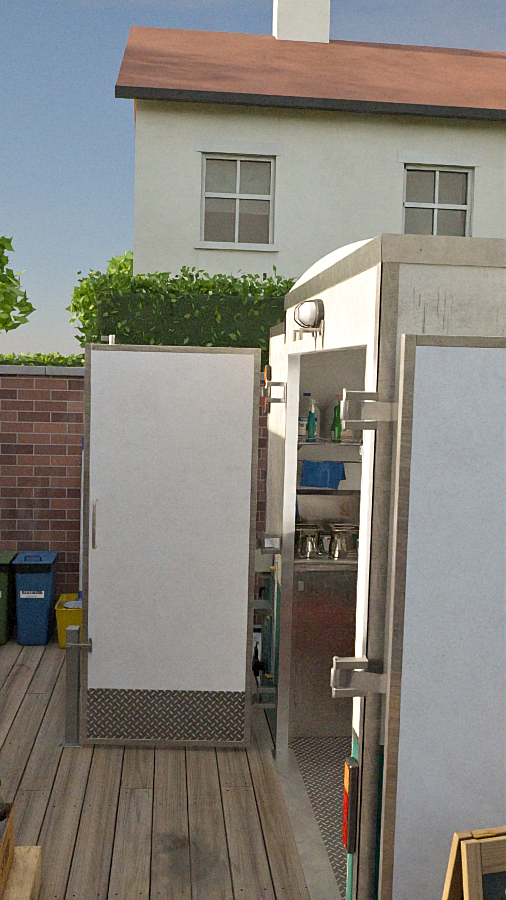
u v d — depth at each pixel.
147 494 3.945
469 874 1.765
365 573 2.334
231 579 3.984
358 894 2.365
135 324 6.316
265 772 3.856
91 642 3.976
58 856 3.147
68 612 5.427
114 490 3.942
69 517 5.907
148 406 3.913
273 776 3.820
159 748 4.072
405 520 2.170
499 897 1.783
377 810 2.353
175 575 3.978
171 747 4.086
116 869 3.076
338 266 2.787
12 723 4.330
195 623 3.998
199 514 3.957
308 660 4.159
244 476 3.945
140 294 6.235
